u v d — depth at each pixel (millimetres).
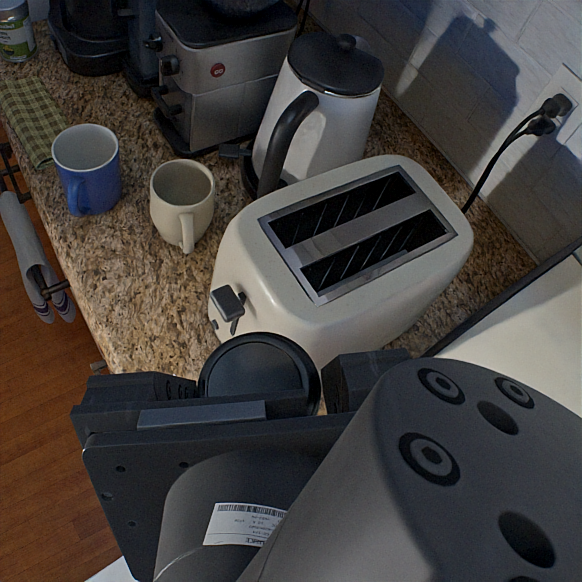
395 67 855
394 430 53
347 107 561
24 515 1234
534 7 595
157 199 577
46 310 1011
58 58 790
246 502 129
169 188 651
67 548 1219
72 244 631
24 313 1498
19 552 1189
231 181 728
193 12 587
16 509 1237
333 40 579
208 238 674
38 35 811
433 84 801
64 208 654
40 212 653
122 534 162
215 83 625
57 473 1304
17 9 694
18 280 1545
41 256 870
